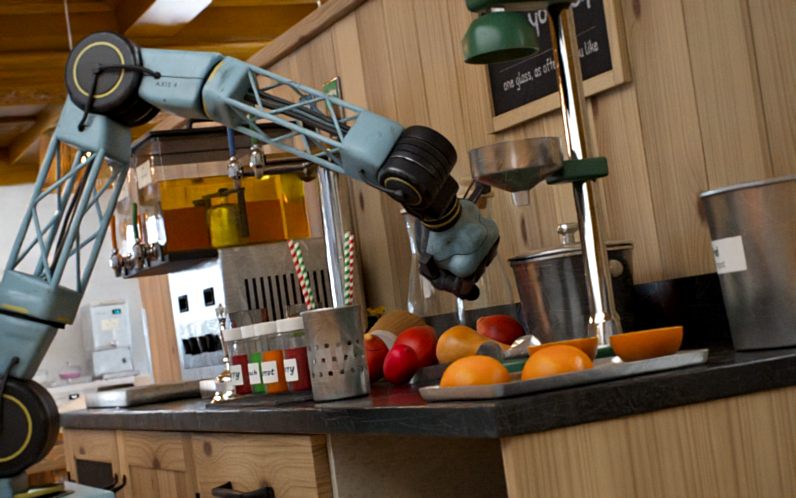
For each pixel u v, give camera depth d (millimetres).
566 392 1273
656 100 2028
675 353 1404
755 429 1355
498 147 1643
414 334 2084
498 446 1789
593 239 1709
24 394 1951
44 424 1954
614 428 1294
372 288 3006
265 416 1798
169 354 4497
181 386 2753
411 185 1848
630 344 1387
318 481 1704
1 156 10637
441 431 1343
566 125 1722
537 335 1976
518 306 2427
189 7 7277
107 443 2684
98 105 1975
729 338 1918
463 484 1766
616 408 1290
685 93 1966
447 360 1966
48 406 1995
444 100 2616
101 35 1988
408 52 2729
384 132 1879
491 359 1407
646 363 1360
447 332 1977
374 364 2087
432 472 1750
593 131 2183
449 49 2577
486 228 1969
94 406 2964
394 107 2812
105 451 2706
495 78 2417
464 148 2566
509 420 1246
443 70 2607
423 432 1379
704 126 1936
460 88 2555
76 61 1993
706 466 1329
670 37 1983
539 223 2358
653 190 2058
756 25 1818
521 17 1675
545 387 1312
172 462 2278
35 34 7579
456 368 1398
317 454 1706
